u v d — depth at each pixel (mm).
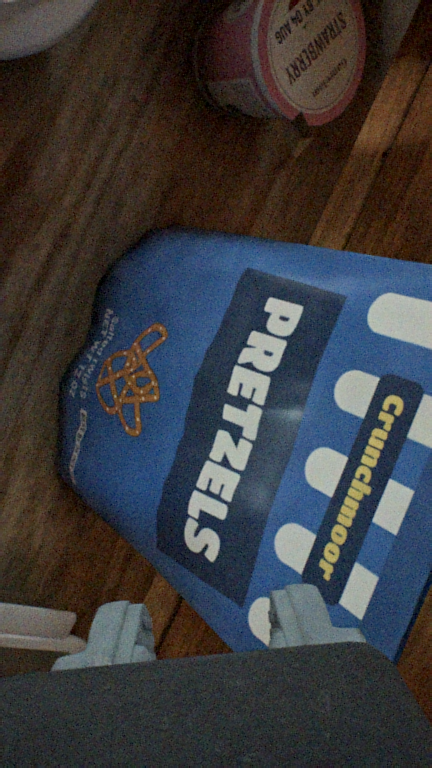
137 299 299
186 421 261
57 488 357
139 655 109
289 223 404
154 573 422
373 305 229
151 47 316
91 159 314
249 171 374
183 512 256
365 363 226
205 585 252
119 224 334
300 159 395
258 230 391
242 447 247
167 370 267
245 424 248
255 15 278
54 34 229
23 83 285
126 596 413
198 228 333
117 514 284
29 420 335
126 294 306
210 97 334
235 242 285
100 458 294
